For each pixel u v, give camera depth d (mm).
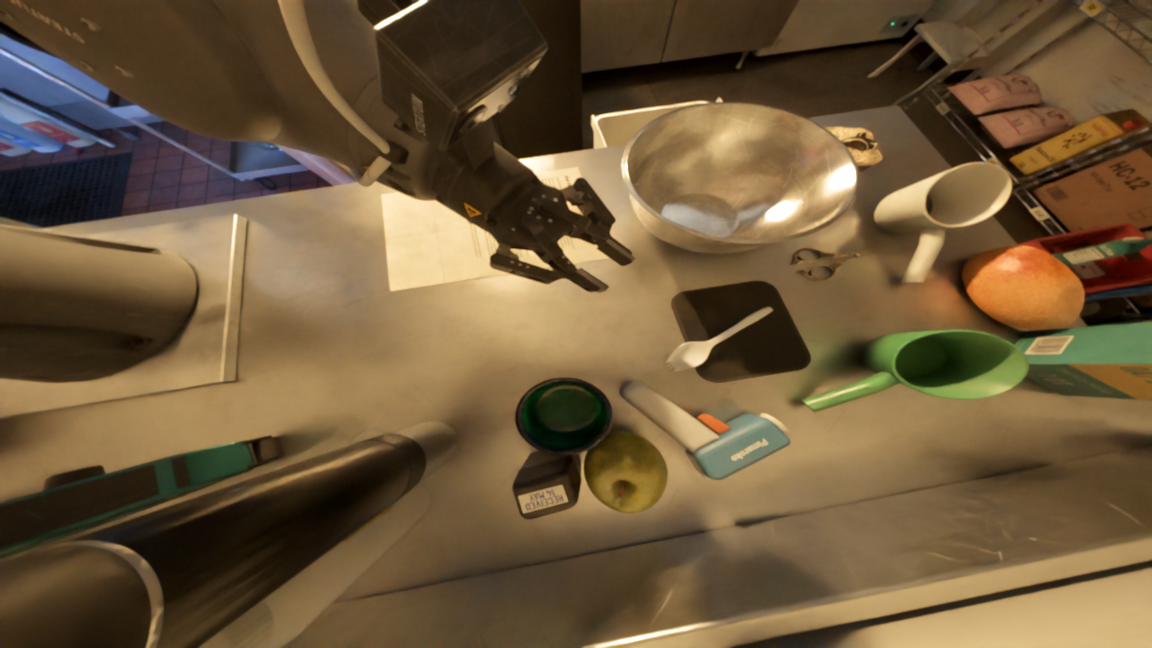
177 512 106
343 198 378
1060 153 1143
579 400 282
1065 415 287
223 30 115
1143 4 935
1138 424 283
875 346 284
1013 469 273
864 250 344
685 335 314
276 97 139
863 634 172
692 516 266
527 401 248
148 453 289
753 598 186
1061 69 1282
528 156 1164
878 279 333
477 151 163
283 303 335
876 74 1634
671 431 257
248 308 334
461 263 346
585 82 1672
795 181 317
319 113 148
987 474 272
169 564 89
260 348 319
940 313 319
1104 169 1051
